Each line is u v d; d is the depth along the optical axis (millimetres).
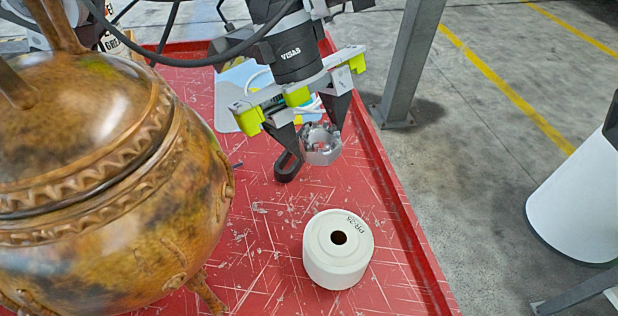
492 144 1595
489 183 1420
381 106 1735
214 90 680
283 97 324
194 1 2926
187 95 667
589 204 1013
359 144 564
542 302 1054
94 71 166
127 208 165
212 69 740
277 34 270
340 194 487
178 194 186
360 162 533
